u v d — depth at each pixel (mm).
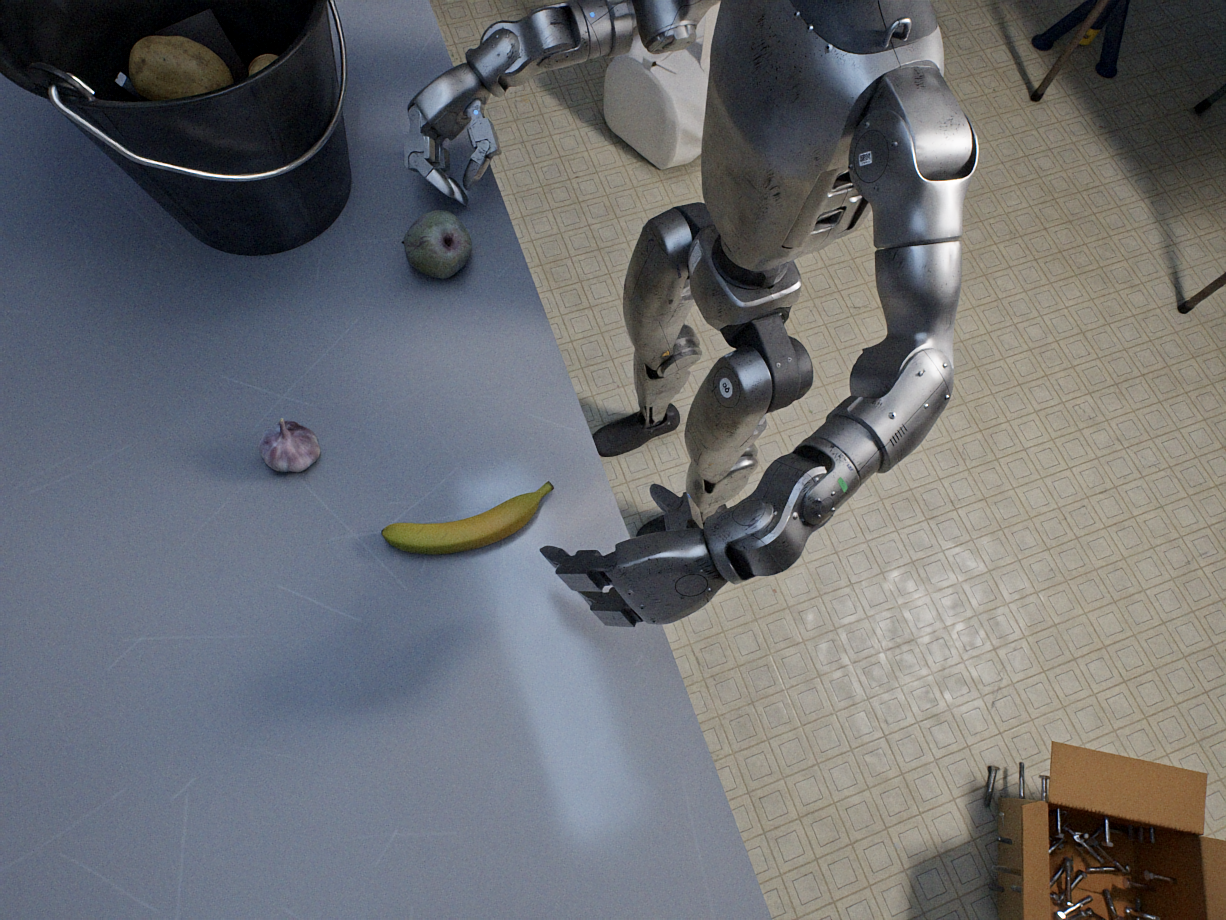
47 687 735
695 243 983
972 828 1465
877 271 647
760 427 1098
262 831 703
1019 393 1801
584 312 1812
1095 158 2064
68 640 751
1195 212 2018
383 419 850
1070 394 1808
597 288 1837
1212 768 1529
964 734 1524
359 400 856
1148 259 1957
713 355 1791
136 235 914
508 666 765
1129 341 1868
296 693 745
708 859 715
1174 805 1335
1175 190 2040
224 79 859
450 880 697
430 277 917
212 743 726
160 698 737
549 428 857
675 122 1803
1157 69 2190
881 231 629
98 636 754
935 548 1656
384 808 715
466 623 777
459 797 721
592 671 768
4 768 710
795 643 1567
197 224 850
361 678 753
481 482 831
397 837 707
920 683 1554
